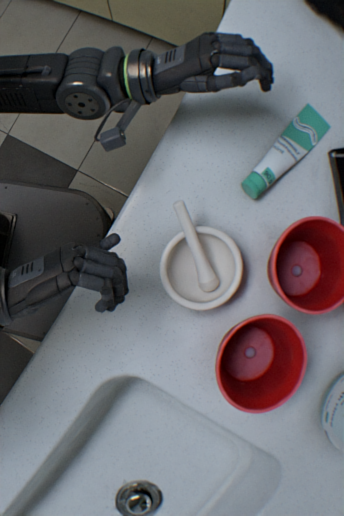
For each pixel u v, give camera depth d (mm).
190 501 579
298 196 485
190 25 1153
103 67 474
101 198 1443
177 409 618
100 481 643
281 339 436
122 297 404
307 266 462
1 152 1601
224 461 573
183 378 508
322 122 479
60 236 1221
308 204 479
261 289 488
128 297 549
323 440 416
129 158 1427
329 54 483
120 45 1493
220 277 496
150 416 632
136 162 1416
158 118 1409
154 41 1448
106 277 396
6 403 586
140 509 598
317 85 488
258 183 482
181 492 592
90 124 1493
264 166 483
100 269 394
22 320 1224
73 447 663
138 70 453
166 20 1207
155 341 528
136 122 1435
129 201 568
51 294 392
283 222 489
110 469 642
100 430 656
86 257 409
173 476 603
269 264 427
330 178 470
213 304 468
